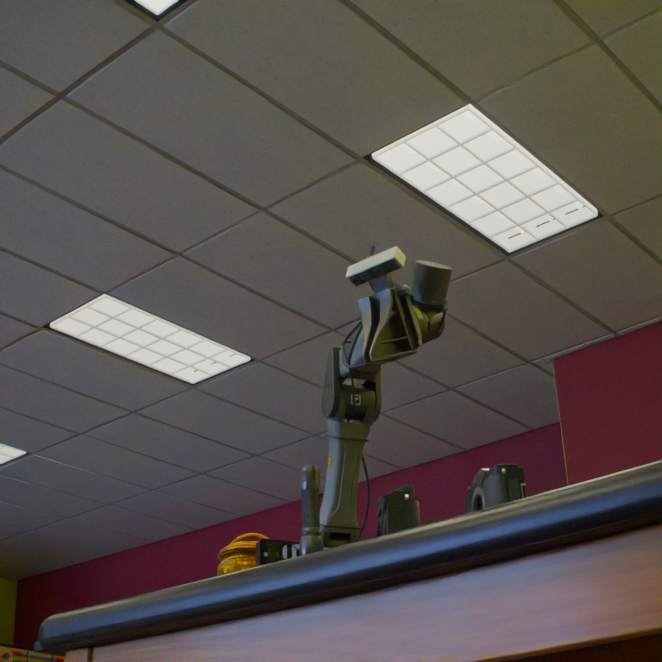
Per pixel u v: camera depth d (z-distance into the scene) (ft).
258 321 20.566
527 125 15.265
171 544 33.736
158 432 25.621
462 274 19.136
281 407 24.410
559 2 13.013
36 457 27.014
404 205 17.088
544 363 22.718
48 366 22.138
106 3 12.804
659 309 20.540
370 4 12.991
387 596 4.395
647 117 15.112
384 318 5.020
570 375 22.095
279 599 4.631
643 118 15.133
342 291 19.588
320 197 16.824
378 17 13.204
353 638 4.438
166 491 29.636
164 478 28.633
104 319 20.530
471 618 4.091
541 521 3.869
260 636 4.790
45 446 26.317
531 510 3.916
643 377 20.927
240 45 13.600
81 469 27.902
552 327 21.126
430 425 25.648
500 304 20.199
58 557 35.935
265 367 22.453
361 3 12.972
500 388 23.775
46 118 14.791
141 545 34.658
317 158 15.888
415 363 22.465
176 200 16.779
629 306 20.397
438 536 4.154
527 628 3.915
